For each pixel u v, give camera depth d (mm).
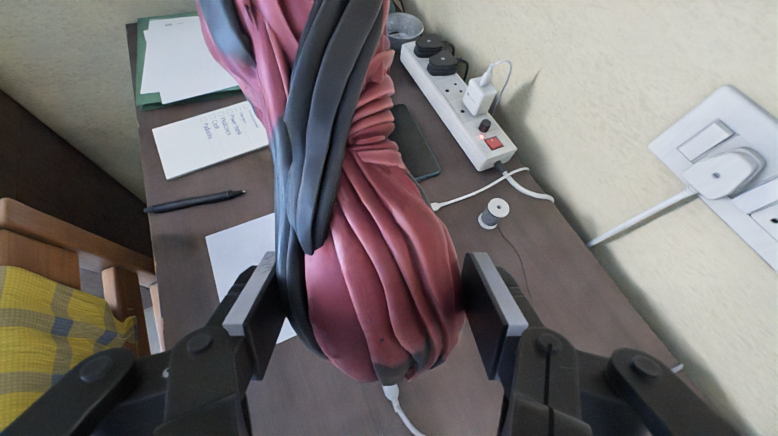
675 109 328
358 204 88
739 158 275
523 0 451
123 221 889
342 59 79
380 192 89
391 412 329
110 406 60
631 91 361
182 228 410
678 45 309
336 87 81
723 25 276
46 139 706
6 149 592
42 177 654
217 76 531
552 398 60
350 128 91
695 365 400
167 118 496
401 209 88
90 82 695
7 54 598
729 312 346
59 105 708
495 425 330
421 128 525
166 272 381
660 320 423
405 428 323
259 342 84
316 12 75
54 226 335
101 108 751
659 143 346
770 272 303
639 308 447
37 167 651
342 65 79
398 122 516
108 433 64
